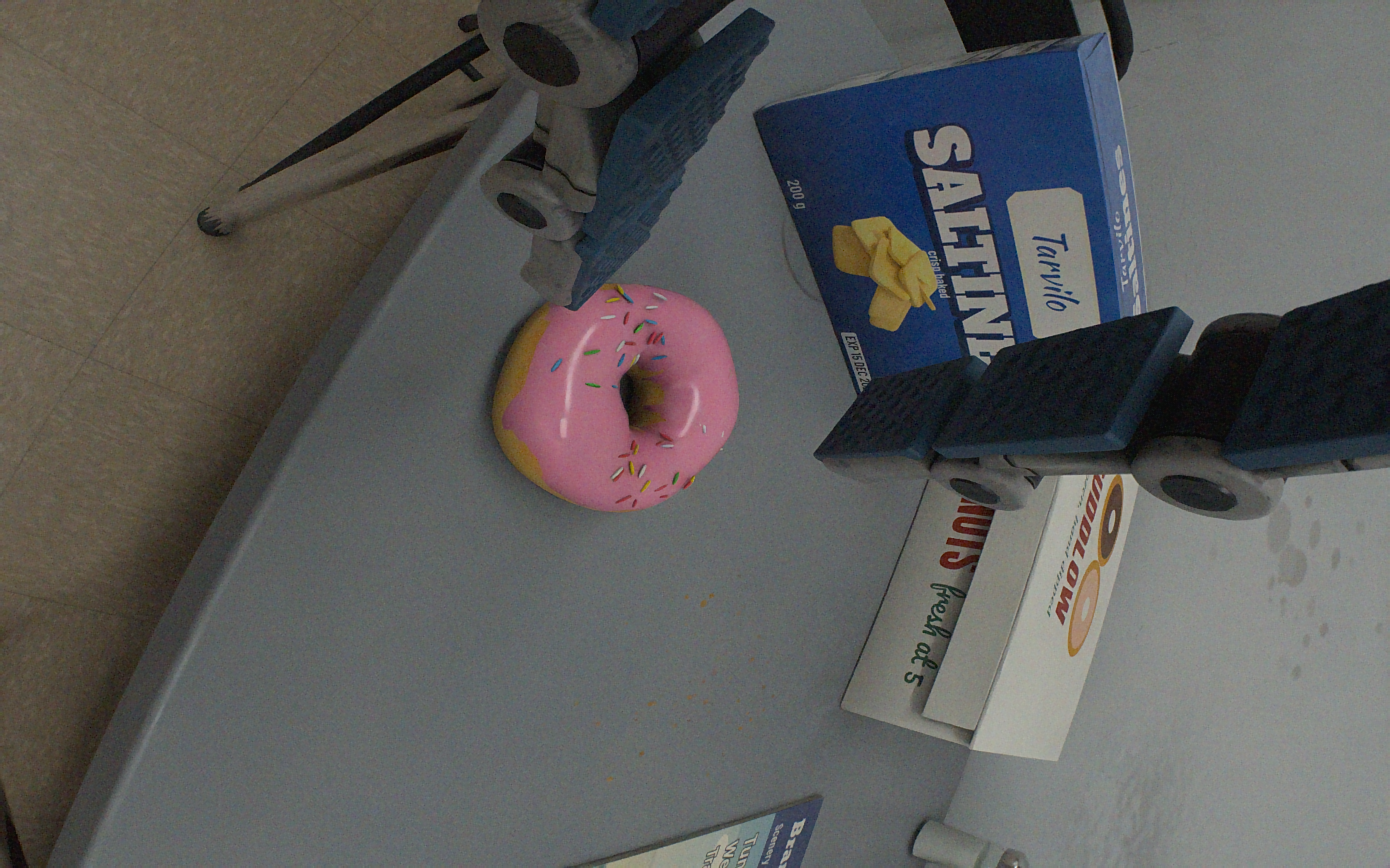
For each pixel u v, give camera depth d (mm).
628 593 266
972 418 105
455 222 201
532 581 233
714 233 281
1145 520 626
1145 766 525
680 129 77
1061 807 543
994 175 254
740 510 310
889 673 393
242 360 832
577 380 198
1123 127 259
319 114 857
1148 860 486
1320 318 66
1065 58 212
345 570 187
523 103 213
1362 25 710
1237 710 509
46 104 641
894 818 491
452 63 687
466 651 217
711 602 302
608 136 80
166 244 754
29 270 657
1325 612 506
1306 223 660
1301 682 492
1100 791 534
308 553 179
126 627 754
